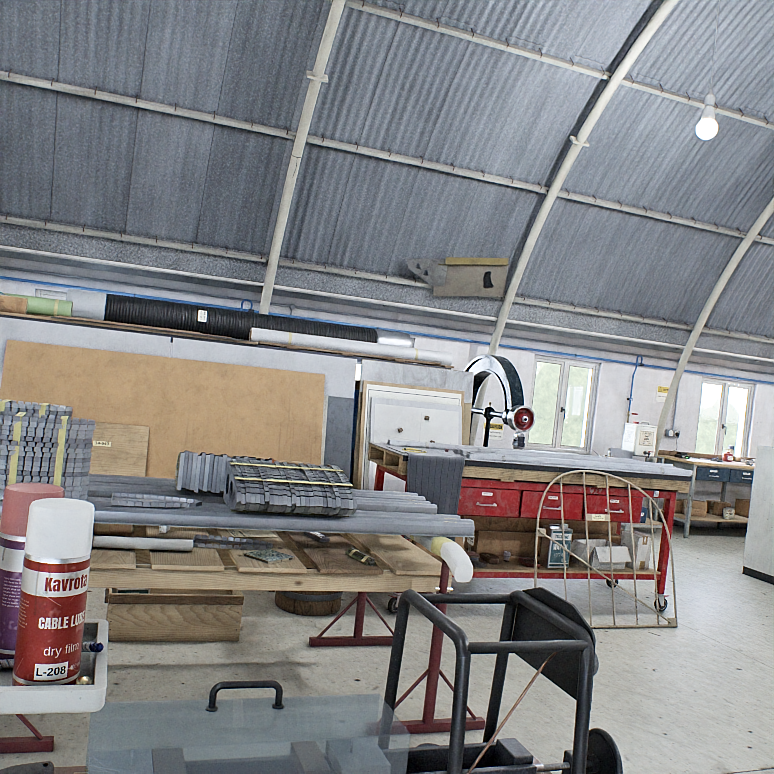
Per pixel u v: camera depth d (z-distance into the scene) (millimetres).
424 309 7631
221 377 5696
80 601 774
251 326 6546
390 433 6065
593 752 1317
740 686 4009
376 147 6610
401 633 1298
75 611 769
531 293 7902
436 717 3256
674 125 6926
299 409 5863
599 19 5993
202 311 6422
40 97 5793
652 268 8089
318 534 3571
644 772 2948
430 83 6281
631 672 4061
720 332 8717
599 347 8925
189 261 6807
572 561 5368
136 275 6816
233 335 6532
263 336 6109
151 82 5886
